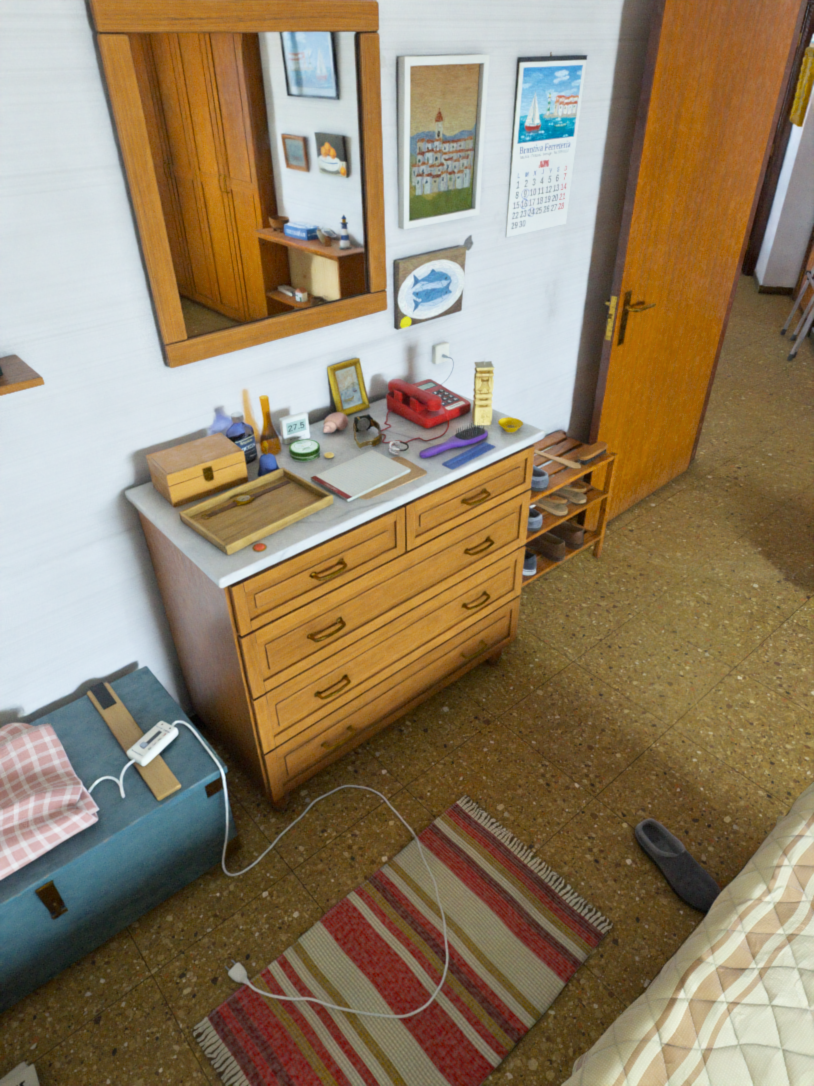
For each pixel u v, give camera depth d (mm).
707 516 3338
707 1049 1119
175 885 1839
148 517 1707
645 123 2255
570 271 2598
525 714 2372
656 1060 1102
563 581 2950
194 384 1812
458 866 1934
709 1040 1128
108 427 1713
